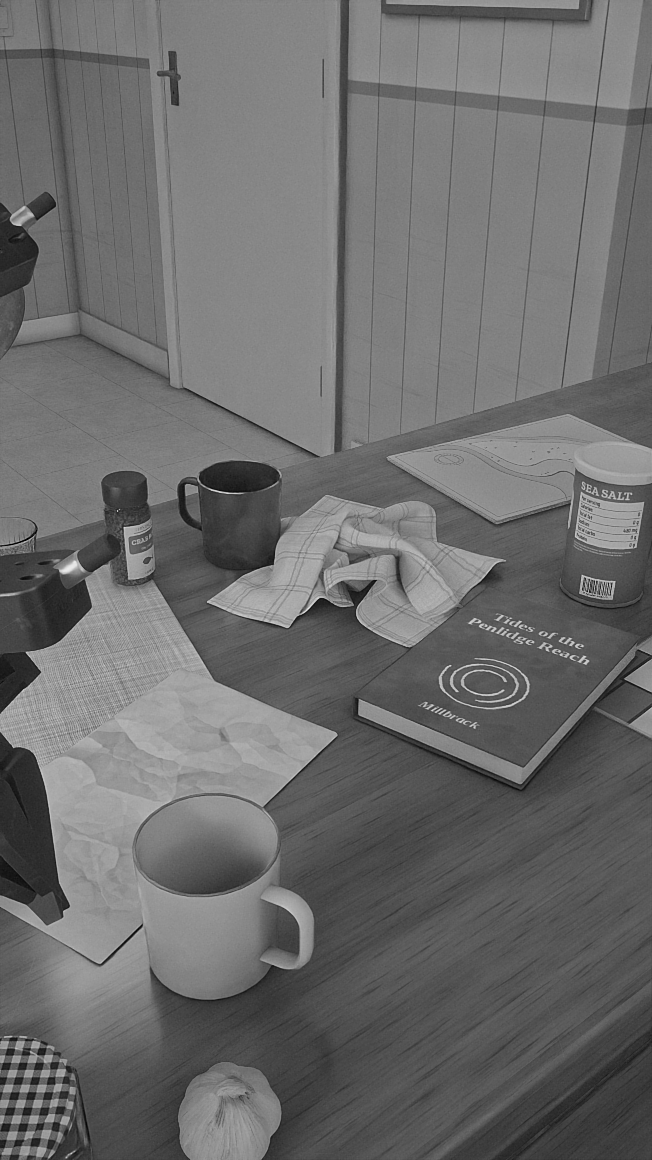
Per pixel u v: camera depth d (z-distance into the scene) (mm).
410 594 1005
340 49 2662
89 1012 602
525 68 2236
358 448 1346
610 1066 914
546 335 2404
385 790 772
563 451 1331
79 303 4310
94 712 846
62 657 915
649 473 938
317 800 761
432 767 795
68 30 3729
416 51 2465
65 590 422
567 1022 599
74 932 651
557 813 752
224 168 3177
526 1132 855
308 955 589
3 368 3959
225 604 998
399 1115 549
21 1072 458
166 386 3800
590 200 2203
